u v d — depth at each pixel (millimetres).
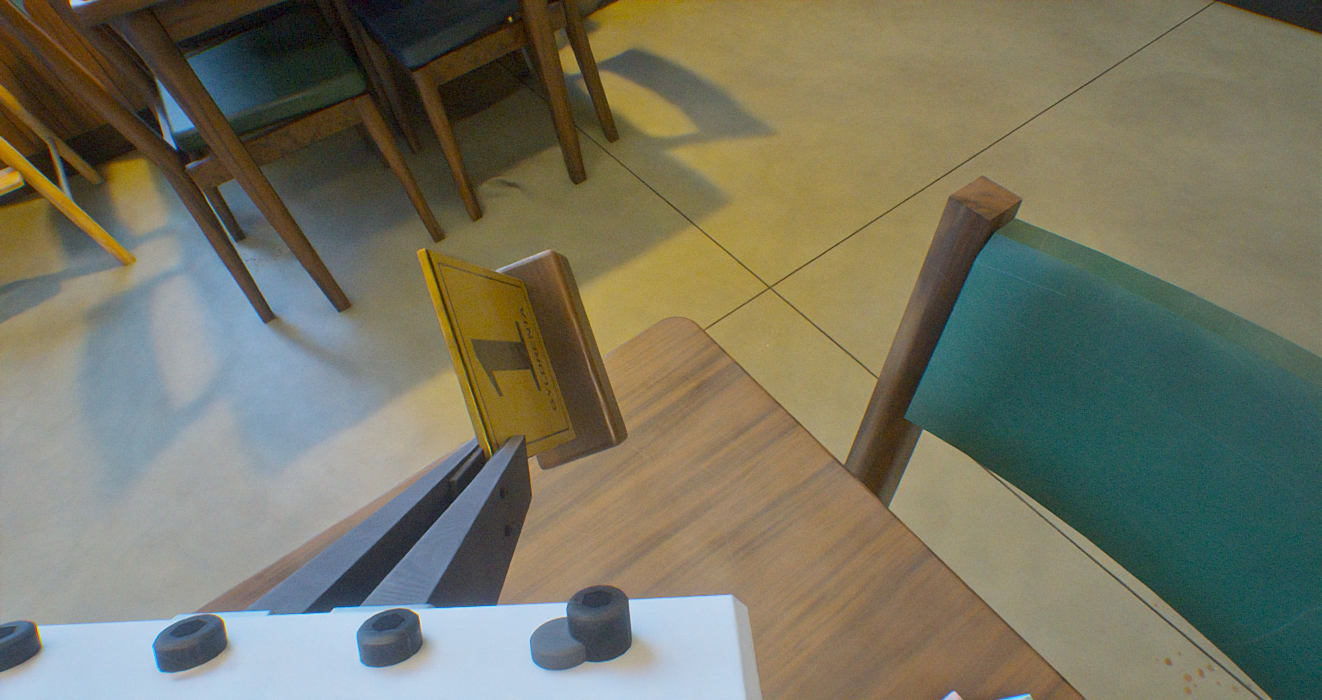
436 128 1523
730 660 60
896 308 1407
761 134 1817
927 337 418
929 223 1545
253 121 1326
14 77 1885
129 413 1474
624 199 1718
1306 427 283
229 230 1769
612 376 453
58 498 1357
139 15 1042
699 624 66
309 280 1672
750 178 1712
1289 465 295
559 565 378
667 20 2257
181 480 1350
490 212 1749
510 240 1674
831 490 386
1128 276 327
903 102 1833
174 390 1501
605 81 2069
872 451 512
